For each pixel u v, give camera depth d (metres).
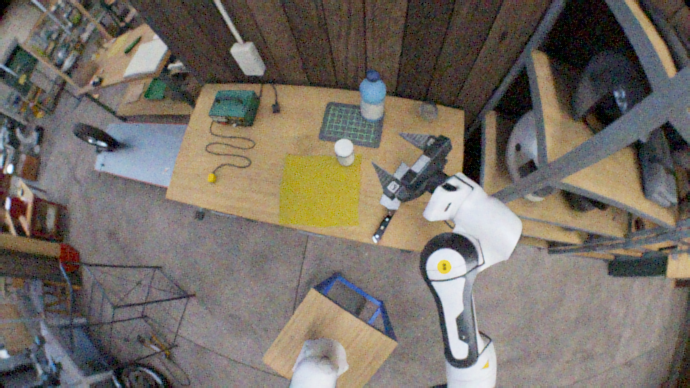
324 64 0.948
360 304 1.768
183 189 1.056
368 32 0.739
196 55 0.936
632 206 0.446
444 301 0.400
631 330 1.362
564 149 0.498
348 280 1.806
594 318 1.522
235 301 1.826
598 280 1.594
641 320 1.347
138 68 1.269
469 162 1.342
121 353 1.767
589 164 0.359
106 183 2.149
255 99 1.044
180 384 1.695
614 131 0.257
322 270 1.831
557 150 0.499
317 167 1.025
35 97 2.040
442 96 0.995
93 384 1.257
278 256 1.871
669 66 0.098
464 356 0.386
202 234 1.944
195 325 1.804
